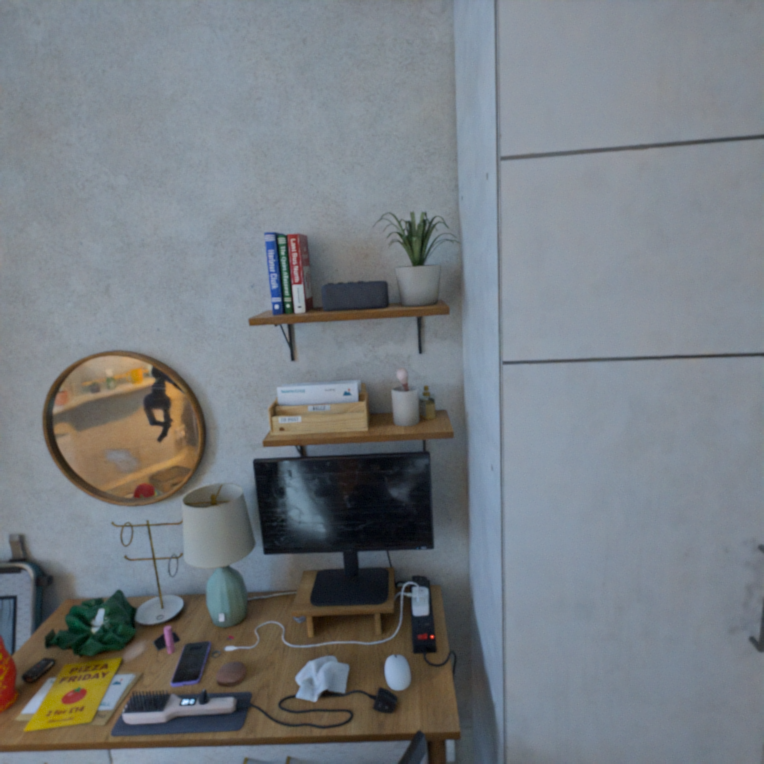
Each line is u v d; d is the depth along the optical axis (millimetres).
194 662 1416
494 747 1316
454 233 1488
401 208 1476
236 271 1525
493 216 957
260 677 1362
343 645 1457
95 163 1469
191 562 1472
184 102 1430
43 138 1458
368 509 1508
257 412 1615
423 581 1625
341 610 1468
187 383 1601
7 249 1526
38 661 1467
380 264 1511
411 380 1583
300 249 1366
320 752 1210
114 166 1470
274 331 1560
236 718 1239
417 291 1365
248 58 1403
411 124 1429
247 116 1434
